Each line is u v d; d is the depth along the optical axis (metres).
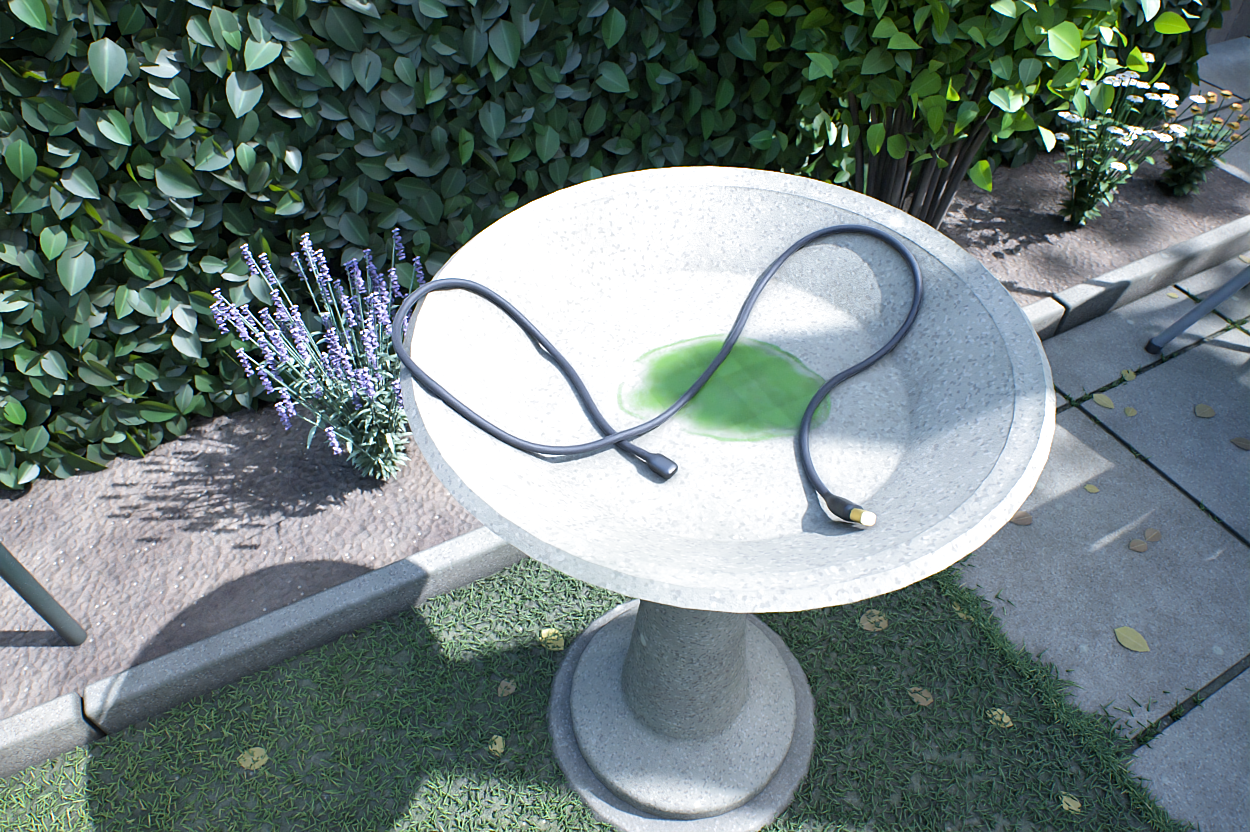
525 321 0.638
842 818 0.935
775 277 0.706
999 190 1.844
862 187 1.397
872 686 1.050
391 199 1.207
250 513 1.221
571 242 0.689
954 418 0.560
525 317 0.640
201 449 1.310
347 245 1.237
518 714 1.022
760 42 1.348
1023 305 1.556
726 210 0.716
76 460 1.260
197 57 0.976
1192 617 1.112
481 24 1.115
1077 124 1.928
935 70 1.075
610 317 0.676
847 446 0.577
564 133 1.304
